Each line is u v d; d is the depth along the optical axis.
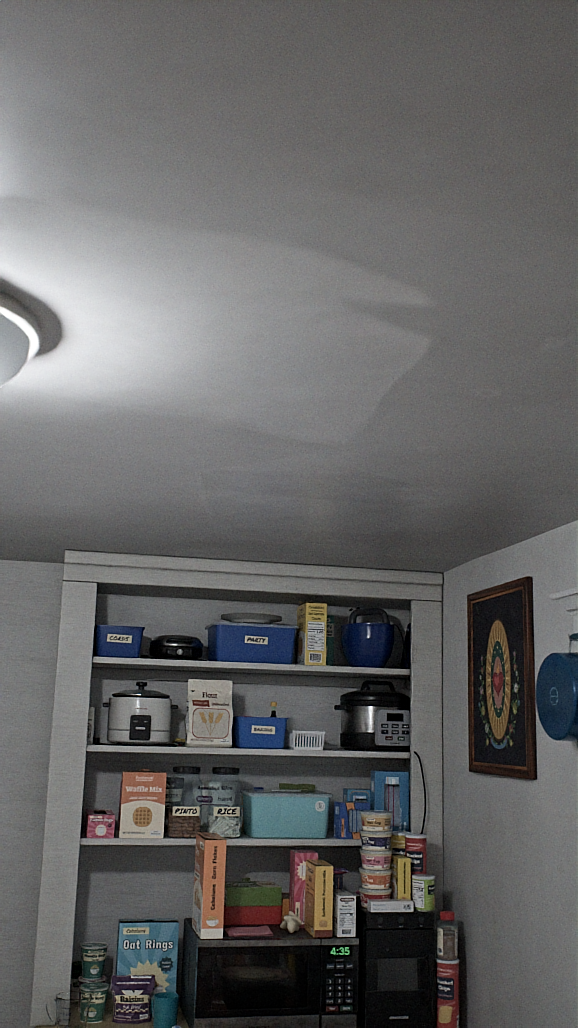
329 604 4.043
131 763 3.812
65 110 0.978
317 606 3.778
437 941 3.354
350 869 3.909
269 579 3.724
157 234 1.216
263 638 3.732
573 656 2.630
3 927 3.609
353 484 2.492
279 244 1.235
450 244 1.230
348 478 2.430
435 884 3.637
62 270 1.335
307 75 0.923
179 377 1.719
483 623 3.426
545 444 2.106
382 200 1.130
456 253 1.253
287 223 1.183
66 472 2.429
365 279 1.328
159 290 1.377
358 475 2.396
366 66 0.911
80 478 2.484
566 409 1.883
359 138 1.016
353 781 3.978
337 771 3.972
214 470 2.380
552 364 1.647
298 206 1.145
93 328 1.544
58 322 1.535
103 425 2.019
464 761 3.542
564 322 1.469
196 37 0.876
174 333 1.532
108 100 0.962
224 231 1.205
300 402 1.843
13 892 3.638
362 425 1.981
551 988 2.823
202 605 3.987
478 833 3.382
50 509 2.866
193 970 3.240
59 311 1.491
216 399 1.831
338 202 1.135
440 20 0.853
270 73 0.921
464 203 1.136
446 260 1.272
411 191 1.111
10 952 3.598
